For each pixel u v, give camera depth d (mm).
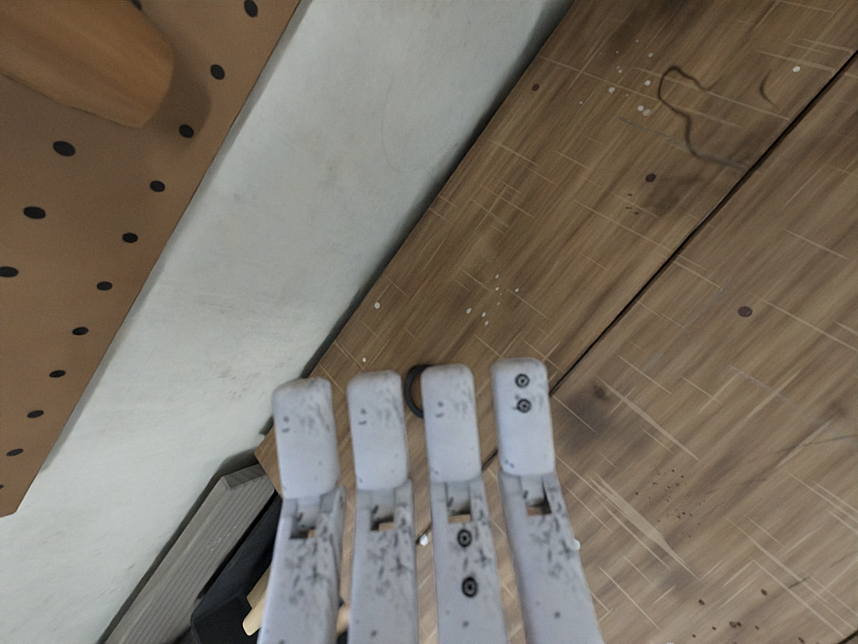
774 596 159
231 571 375
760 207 177
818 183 169
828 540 154
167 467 270
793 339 166
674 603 174
